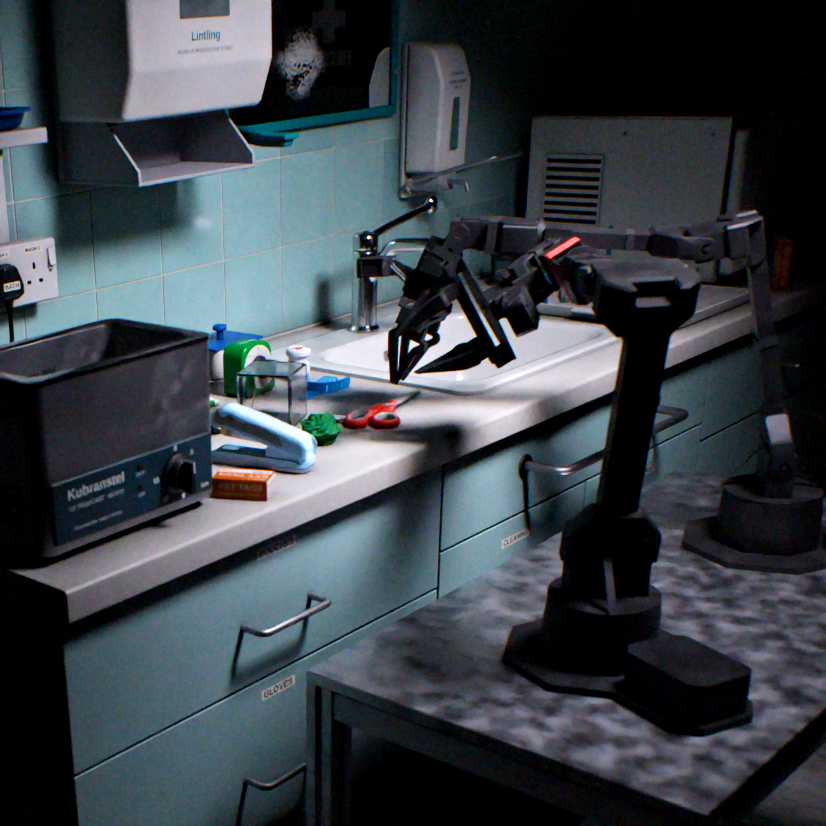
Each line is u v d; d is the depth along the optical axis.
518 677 1.520
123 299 2.116
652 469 2.281
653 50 3.002
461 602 1.717
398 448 1.751
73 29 1.836
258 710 1.697
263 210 2.279
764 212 2.500
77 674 1.454
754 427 2.531
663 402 2.242
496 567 1.815
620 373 1.370
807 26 2.725
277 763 1.757
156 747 1.579
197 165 2.024
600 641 1.479
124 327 1.593
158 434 1.494
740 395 2.448
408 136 2.457
